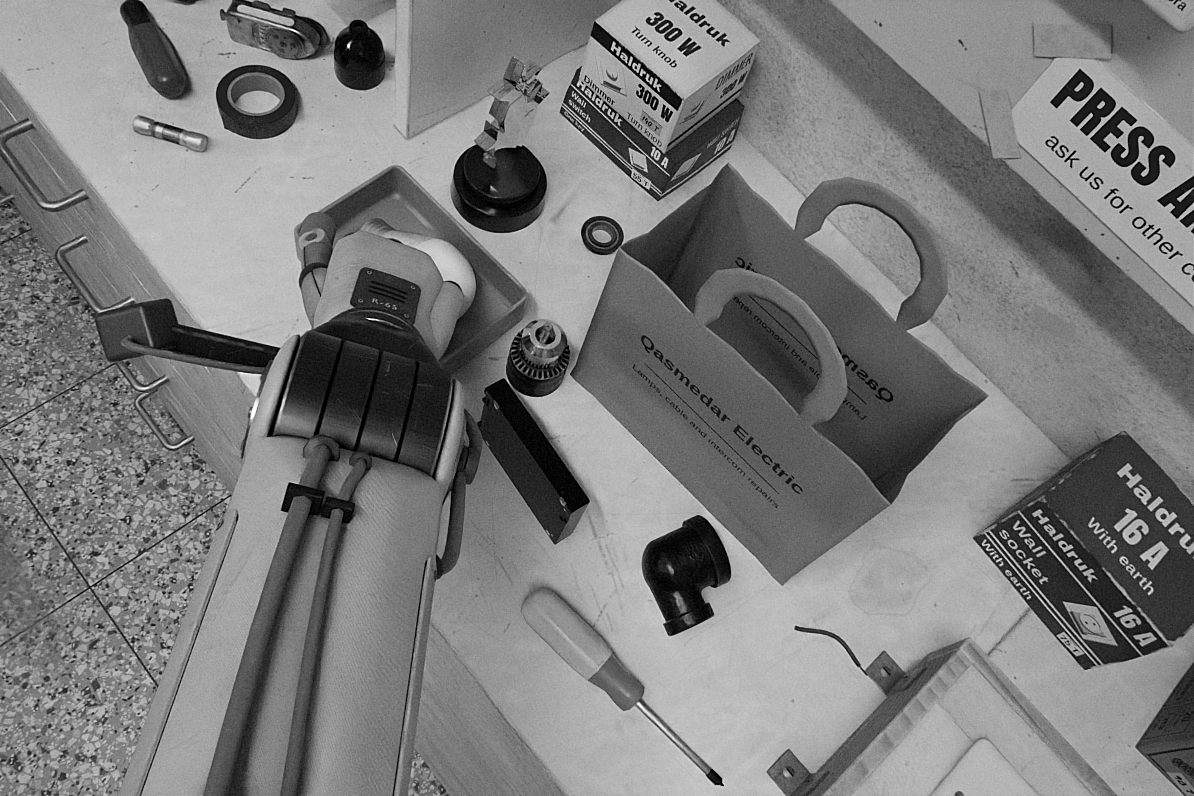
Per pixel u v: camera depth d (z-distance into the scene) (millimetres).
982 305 774
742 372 582
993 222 723
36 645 1431
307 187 774
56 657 1429
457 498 408
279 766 256
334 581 306
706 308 570
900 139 747
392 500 342
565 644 633
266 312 723
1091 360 723
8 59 778
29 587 1463
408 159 802
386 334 459
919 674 658
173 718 271
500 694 637
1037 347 755
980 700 630
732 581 696
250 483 346
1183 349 662
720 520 711
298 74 819
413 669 313
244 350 449
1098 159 556
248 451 368
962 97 603
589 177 825
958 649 641
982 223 731
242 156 777
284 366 380
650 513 707
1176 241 547
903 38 612
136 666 1442
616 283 619
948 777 599
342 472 344
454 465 402
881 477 717
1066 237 683
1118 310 683
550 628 634
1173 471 721
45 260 1687
